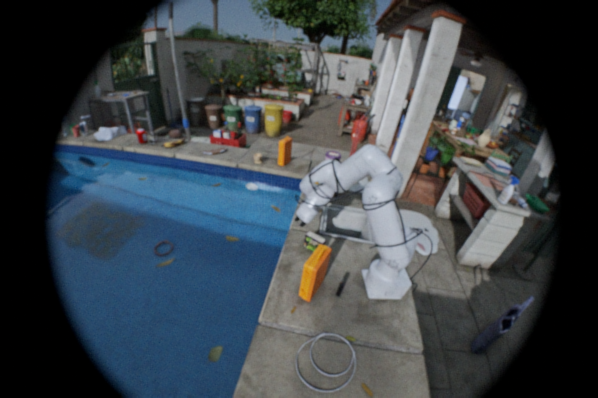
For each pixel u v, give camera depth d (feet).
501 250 6.727
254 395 1.721
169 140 5.808
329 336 2.221
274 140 14.906
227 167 5.244
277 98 19.970
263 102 18.805
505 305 6.068
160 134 14.026
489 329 4.723
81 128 5.531
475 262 7.197
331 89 33.502
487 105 20.606
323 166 2.266
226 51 20.438
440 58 6.929
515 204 5.697
